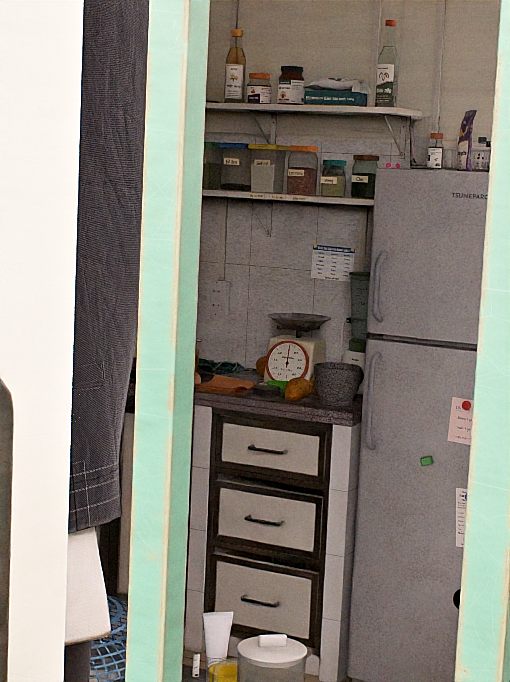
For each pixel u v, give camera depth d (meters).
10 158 0.641
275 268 4.708
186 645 4.375
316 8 4.559
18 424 0.668
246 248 4.751
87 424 0.978
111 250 1.011
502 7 0.375
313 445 4.103
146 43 1.061
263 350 4.760
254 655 2.444
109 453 0.998
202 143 0.436
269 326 4.740
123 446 4.426
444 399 3.759
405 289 3.782
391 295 3.806
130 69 1.036
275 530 4.190
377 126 4.500
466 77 4.347
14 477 0.669
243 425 4.204
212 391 4.260
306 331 4.385
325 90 4.572
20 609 0.685
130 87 1.036
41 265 0.671
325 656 4.150
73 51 0.677
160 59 0.425
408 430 3.816
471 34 4.326
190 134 0.428
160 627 0.446
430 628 3.843
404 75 4.441
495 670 0.394
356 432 4.075
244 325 4.784
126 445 4.420
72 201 0.689
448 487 3.778
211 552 4.305
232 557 4.268
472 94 4.343
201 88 0.432
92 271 0.989
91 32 0.988
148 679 0.450
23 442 0.673
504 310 0.383
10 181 0.642
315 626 4.158
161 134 0.428
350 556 4.134
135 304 1.042
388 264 3.802
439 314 3.741
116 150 1.017
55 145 0.671
